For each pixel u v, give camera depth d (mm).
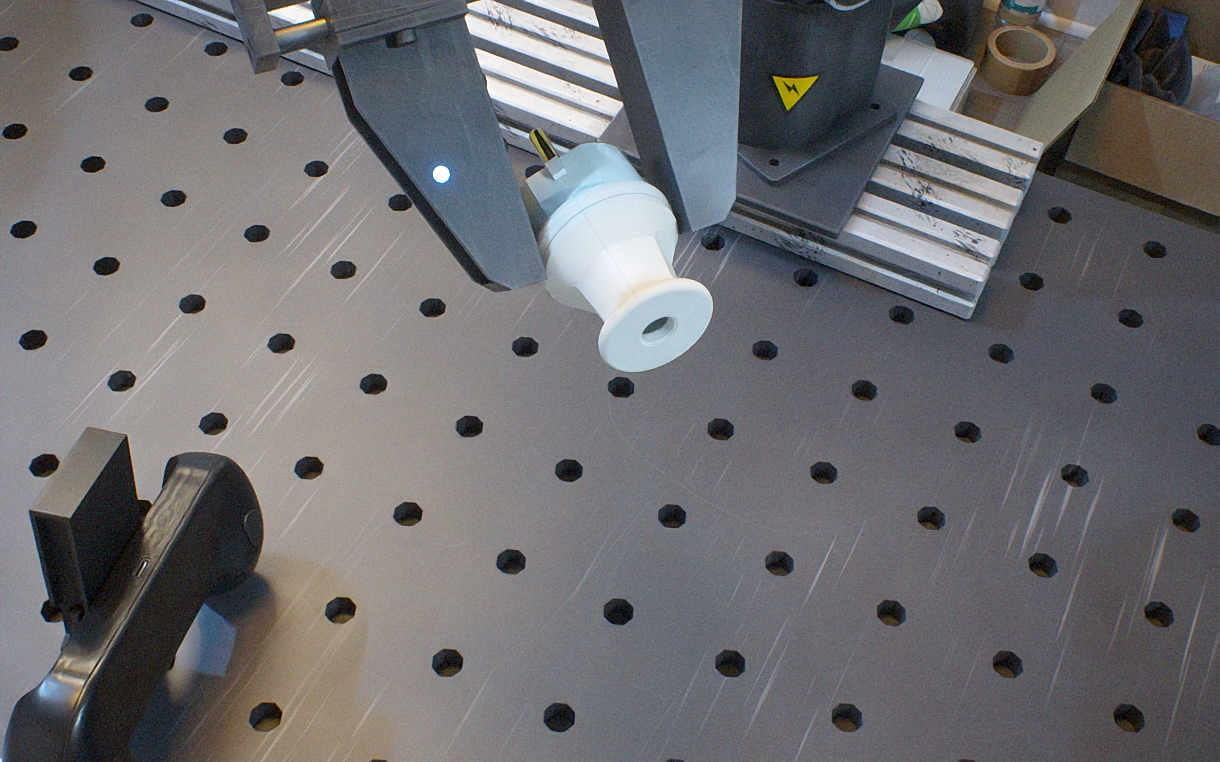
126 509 507
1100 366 694
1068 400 680
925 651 594
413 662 580
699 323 387
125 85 784
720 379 678
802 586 610
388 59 373
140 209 727
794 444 656
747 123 708
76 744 461
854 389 686
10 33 806
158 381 661
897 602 608
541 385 670
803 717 573
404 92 375
